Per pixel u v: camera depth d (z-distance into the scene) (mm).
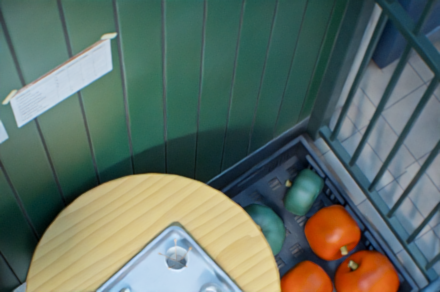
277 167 3392
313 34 2581
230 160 3177
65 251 2415
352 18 2555
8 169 2139
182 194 2445
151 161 2698
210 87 2467
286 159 3376
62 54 1820
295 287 3153
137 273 2403
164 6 1903
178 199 2443
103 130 2284
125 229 2427
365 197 3384
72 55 1851
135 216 2434
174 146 2706
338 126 3159
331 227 3180
